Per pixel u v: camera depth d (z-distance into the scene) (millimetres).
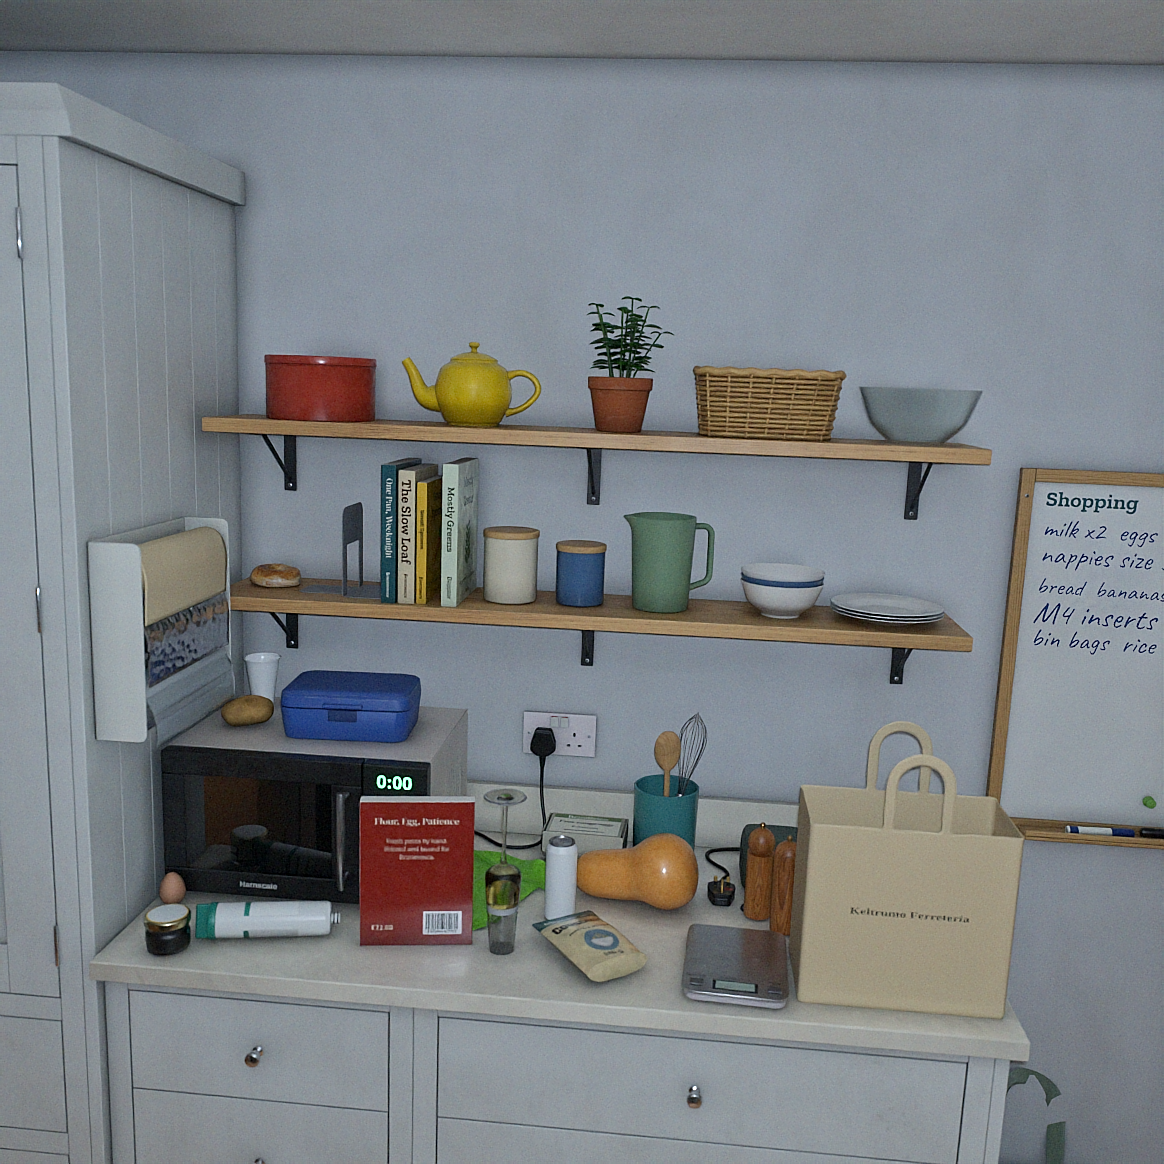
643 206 2035
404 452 2157
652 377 2088
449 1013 1713
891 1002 1653
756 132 1995
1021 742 2130
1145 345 1996
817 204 2007
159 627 1716
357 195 2080
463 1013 1711
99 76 2086
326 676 2032
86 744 1673
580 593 2019
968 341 2023
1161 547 2043
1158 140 1936
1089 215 1967
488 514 2163
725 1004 1654
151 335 1805
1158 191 1950
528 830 2246
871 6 1677
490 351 2107
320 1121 1767
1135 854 2161
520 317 2091
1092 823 2140
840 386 1913
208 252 1998
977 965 1631
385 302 2110
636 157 2022
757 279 2039
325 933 1796
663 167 2020
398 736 1950
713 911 1946
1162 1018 2213
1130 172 1949
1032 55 1887
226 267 2078
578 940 1736
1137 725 2104
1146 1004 2211
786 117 1986
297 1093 1762
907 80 1957
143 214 1759
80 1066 1768
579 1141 1730
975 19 1717
